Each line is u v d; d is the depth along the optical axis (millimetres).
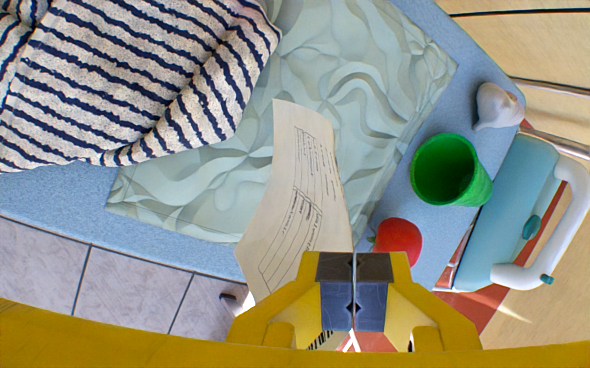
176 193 314
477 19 531
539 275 422
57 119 230
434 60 366
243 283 1444
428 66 362
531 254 1122
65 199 277
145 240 318
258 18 268
